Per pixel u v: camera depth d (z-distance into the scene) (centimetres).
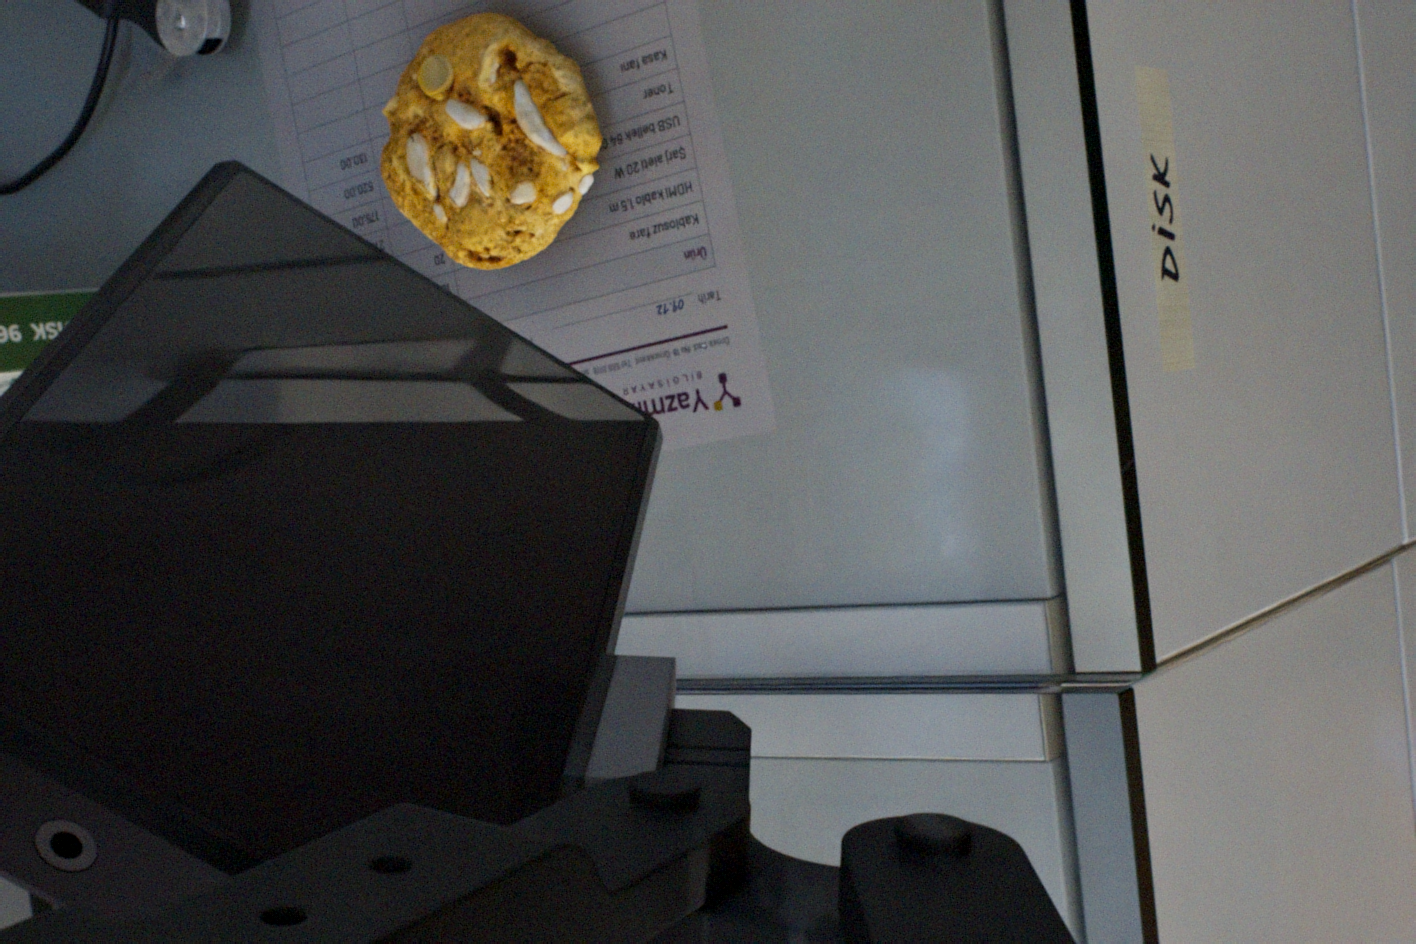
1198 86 50.3
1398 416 61.8
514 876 11.7
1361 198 60.0
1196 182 49.8
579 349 53.3
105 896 16.3
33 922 10.1
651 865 13.2
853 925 13.0
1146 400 46.7
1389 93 62.8
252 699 17.7
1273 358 53.4
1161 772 47.3
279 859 11.7
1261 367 52.7
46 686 16.4
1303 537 54.5
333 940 10.6
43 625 16.9
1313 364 55.9
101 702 16.6
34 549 17.6
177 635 17.8
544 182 50.8
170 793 16.2
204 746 16.9
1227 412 50.6
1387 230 61.9
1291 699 54.3
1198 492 48.9
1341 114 59.0
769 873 14.5
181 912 10.9
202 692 17.4
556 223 51.4
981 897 12.8
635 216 51.8
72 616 17.2
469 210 51.9
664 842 13.6
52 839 16.2
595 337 53.0
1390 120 62.8
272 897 11.1
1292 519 53.9
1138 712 46.4
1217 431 50.0
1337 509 56.8
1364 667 59.2
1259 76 53.7
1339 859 56.7
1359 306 59.3
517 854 11.9
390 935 10.7
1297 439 54.5
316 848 11.9
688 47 50.3
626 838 13.6
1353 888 57.5
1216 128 51.1
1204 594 48.8
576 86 50.4
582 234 52.8
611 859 13.2
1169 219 48.3
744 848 14.2
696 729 17.6
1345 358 58.1
